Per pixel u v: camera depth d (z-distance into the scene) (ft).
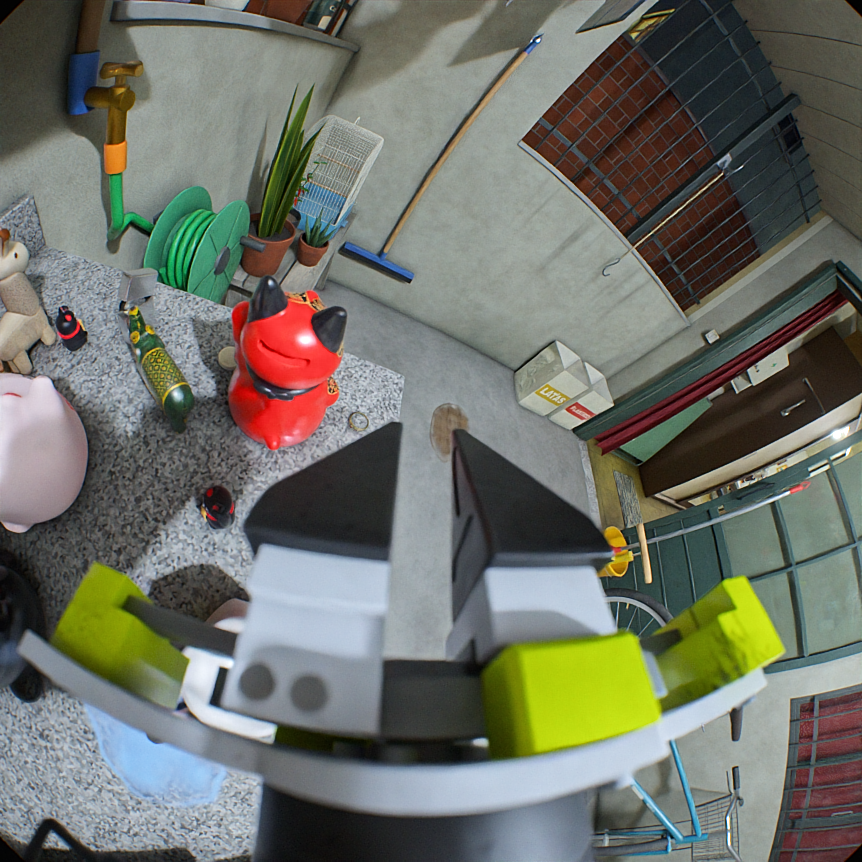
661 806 2.207
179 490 0.638
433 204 4.046
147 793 0.238
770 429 5.557
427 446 4.800
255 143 1.854
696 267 8.791
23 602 0.236
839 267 2.268
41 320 0.431
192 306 0.841
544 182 3.591
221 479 0.713
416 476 4.456
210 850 0.217
